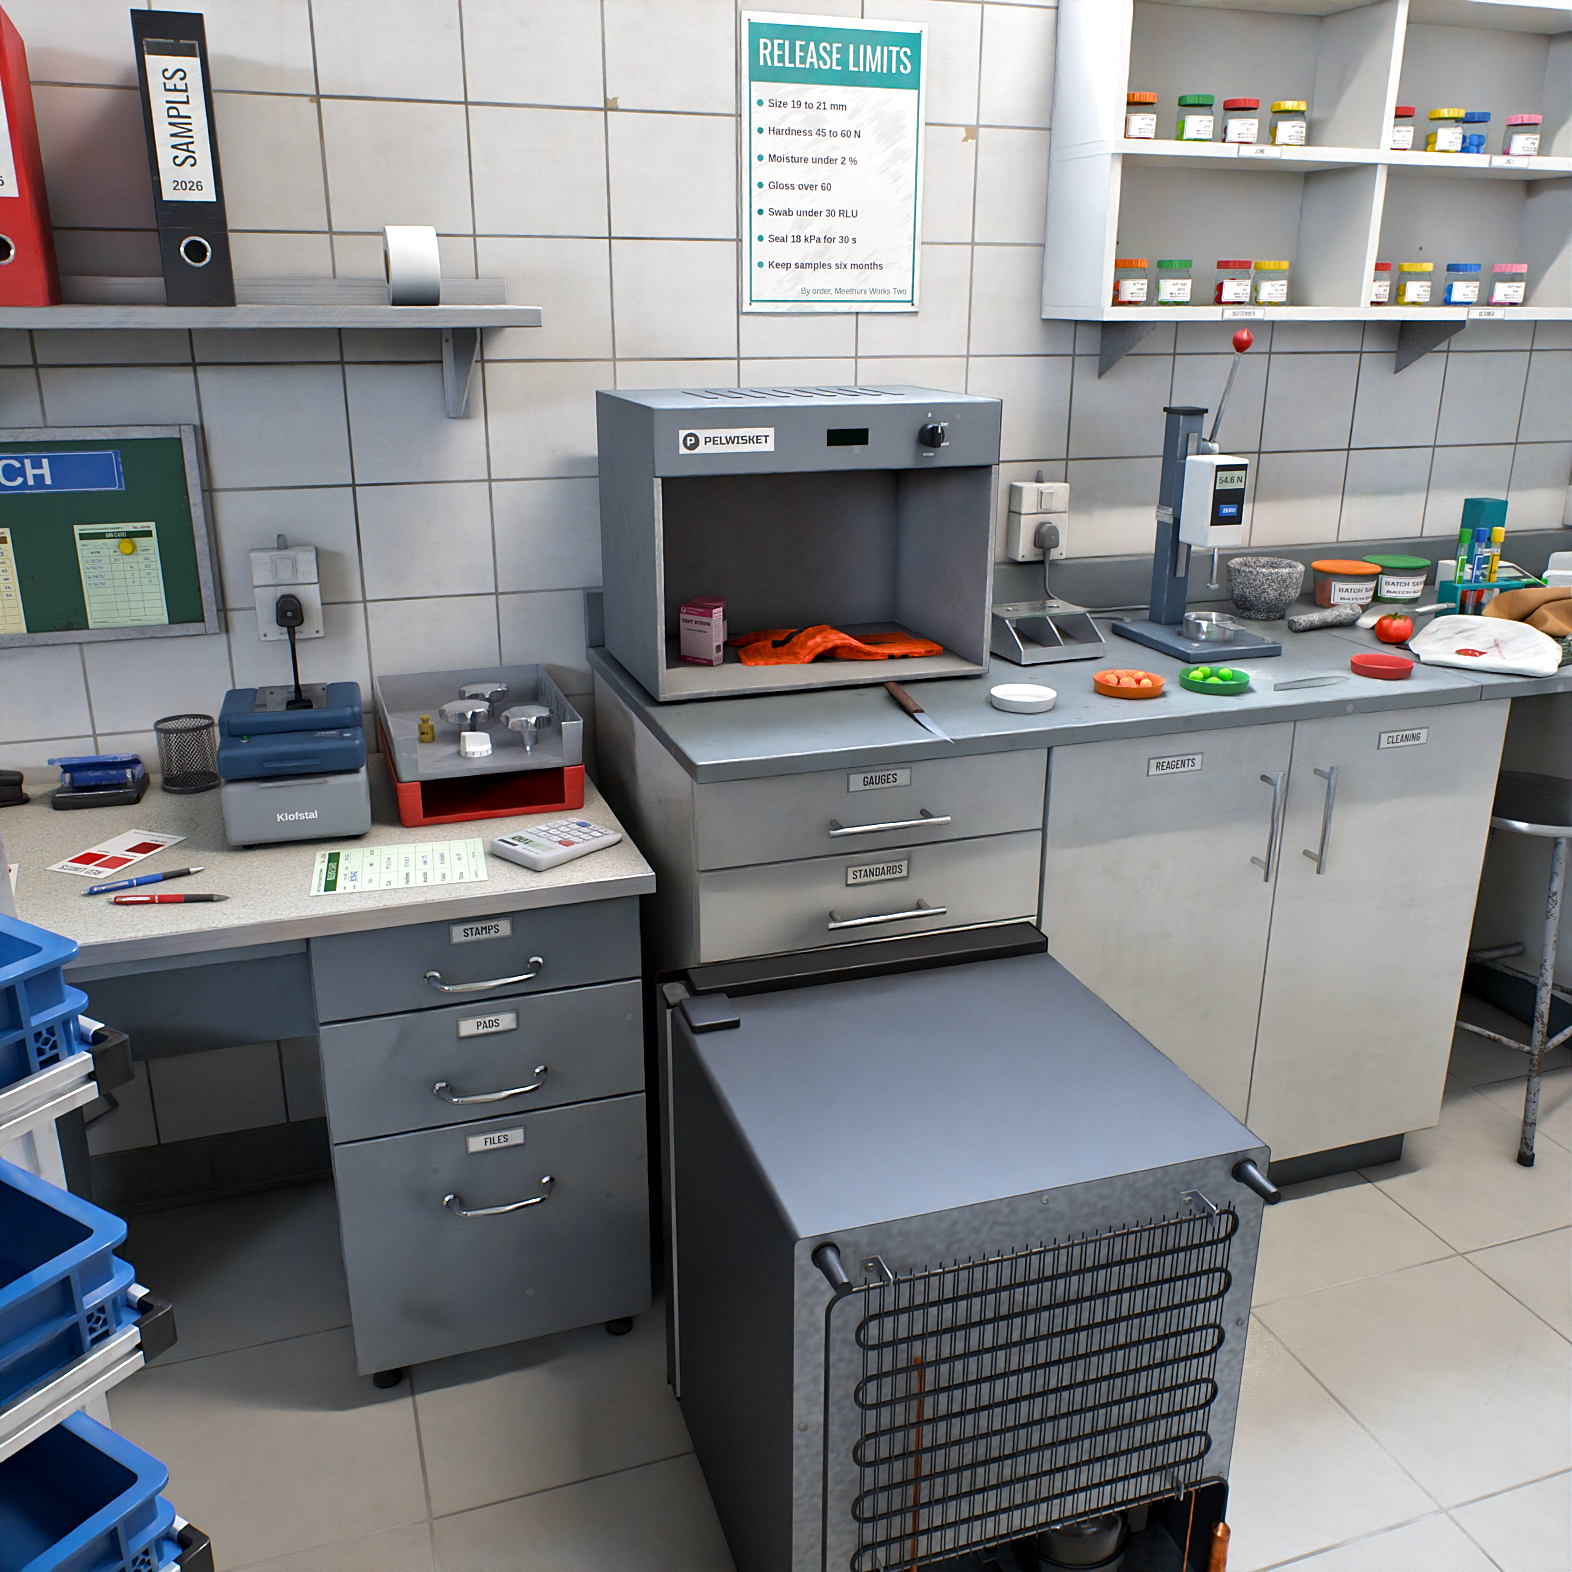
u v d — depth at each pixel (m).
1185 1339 1.505
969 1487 1.473
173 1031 2.249
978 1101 1.530
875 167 2.243
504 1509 1.797
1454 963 2.340
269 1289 2.190
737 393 2.087
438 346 2.118
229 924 1.653
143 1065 2.303
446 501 2.189
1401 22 2.260
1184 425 2.285
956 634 2.193
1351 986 2.279
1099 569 2.568
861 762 1.813
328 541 2.151
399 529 2.179
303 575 2.109
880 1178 1.396
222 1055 2.341
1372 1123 2.392
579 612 2.311
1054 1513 1.525
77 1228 0.865
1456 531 2.847
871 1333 1.369
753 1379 1.507
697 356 2.248
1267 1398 1.984
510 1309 1.973
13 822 1.964
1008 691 2.029
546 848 1.830
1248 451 2.633
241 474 2.083
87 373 1.979
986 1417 1.450
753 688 2.010
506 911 1.757
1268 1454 1.888
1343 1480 1.847
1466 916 2.316
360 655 2.218
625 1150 1.956
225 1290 2.188
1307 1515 1.794
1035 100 2.300
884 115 2.223
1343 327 2.618
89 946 1.605
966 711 1.962
